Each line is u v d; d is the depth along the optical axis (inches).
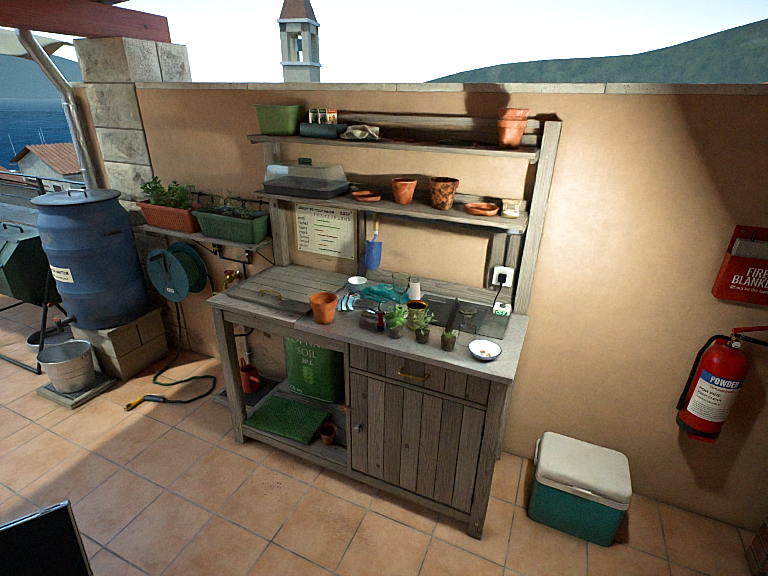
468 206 69.02
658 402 72.88
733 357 60.15
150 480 82.23
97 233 96.09
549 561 69.06
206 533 72.46
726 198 58.12
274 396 95.88
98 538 71.32
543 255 71.41
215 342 118.31
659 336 68.66
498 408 60.05
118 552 69.20
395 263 84.10
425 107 70.14
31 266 108.26
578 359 75.91
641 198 62.30
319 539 71.83
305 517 75.55
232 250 101.64
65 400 100.79
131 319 107.62
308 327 68.60
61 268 96.76
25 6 78.53
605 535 70.20
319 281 83.72
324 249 89.62
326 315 68.33
